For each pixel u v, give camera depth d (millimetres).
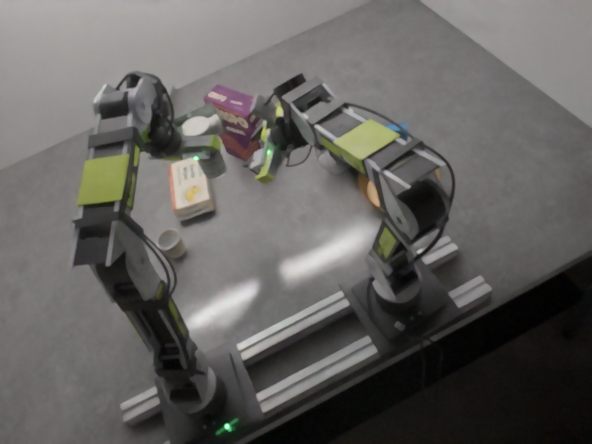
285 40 1688
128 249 650
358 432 1659
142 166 1452
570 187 1113
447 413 1637
